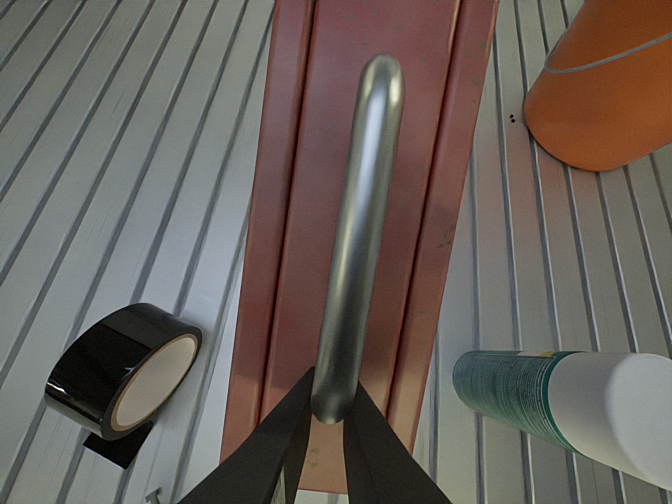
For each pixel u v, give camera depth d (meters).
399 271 0.091
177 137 0.380
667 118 0.306
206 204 0.352
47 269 0.312
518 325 0.335
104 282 0.312
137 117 0.385
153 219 0.340
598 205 0.399
